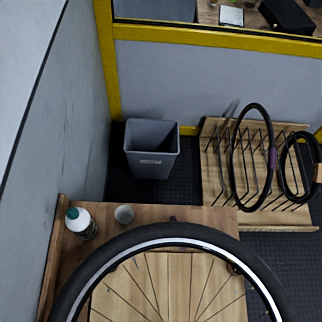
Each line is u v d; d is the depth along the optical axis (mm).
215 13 1590
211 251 743
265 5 1589
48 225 753
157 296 763
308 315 1548
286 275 1654
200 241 752
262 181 1908
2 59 470
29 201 621
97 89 1363
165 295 766
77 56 958
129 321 725
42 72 656
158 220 888
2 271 502
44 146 701
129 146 1700
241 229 1680
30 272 634
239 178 1903
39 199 682
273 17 1613
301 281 1643
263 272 712
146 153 1489
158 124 1634
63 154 868
